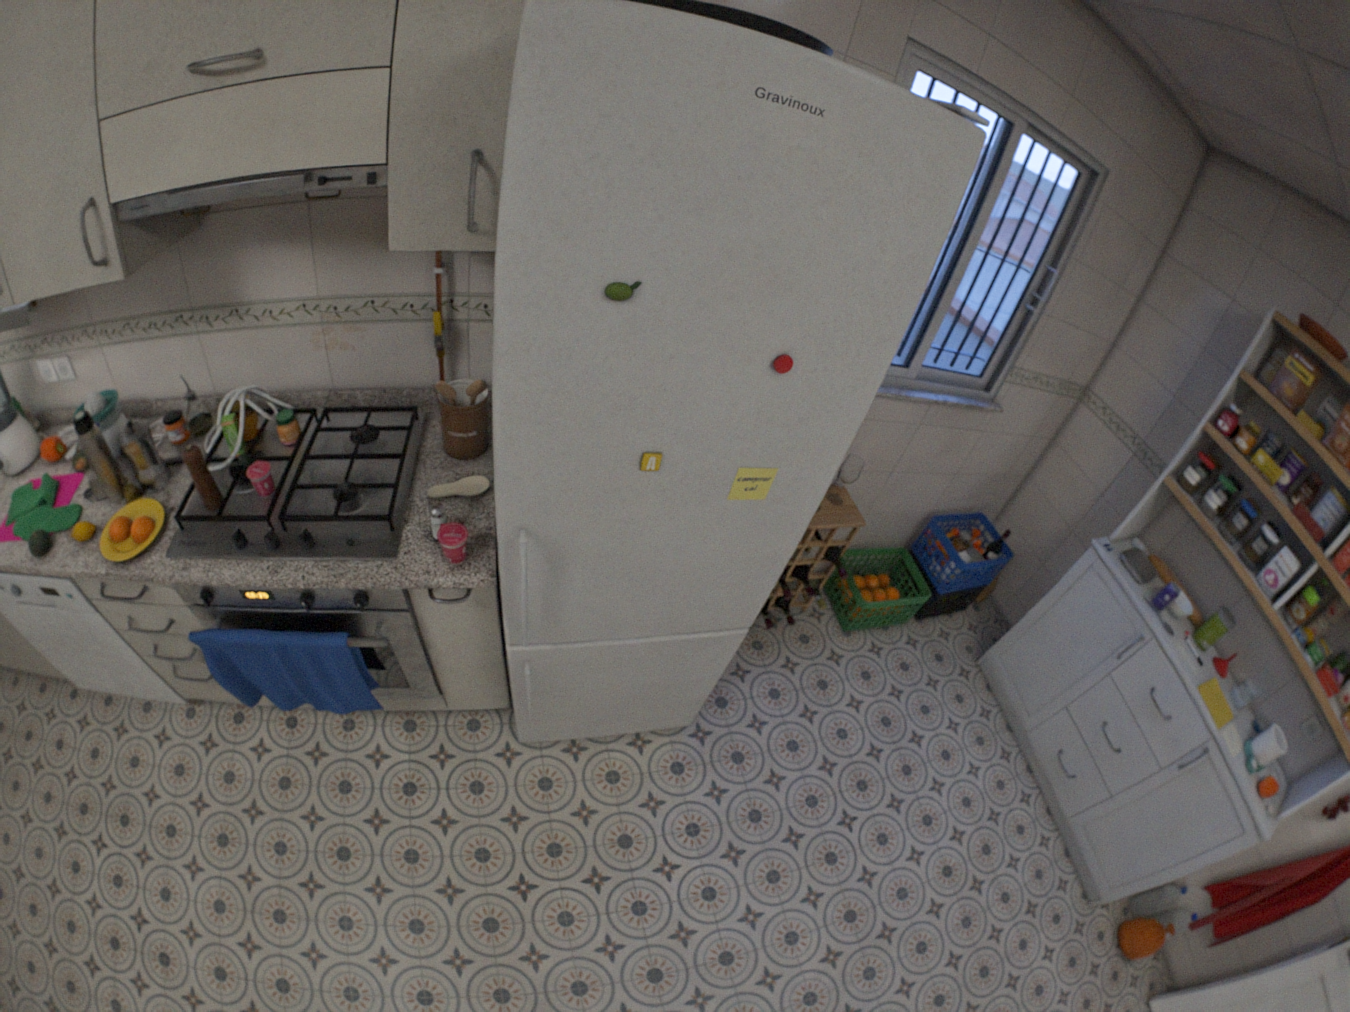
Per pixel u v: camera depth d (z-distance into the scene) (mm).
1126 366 1728
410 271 1085
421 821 1302
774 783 1649
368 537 981
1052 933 1227
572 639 1131
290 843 1103
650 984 1086
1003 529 2493
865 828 1557
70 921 514
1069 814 1526
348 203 922
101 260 526
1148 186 1214
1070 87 958
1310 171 591
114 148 419
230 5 364
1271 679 1021
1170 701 1209
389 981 909
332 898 1033
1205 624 1262
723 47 411
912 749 1822
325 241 963
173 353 985
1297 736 853
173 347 974
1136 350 1666
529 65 390
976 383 1852
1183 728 1135
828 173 535
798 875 1408
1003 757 1833
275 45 447
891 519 2281
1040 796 1697
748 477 881
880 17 835
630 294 596
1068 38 841
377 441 1185
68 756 891
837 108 476
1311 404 907
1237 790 866
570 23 367
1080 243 1378
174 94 419
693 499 890
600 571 975
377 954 958
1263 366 1076
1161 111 985
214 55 410
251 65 453
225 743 1236
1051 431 2116
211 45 395
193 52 387
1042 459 2237
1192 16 464
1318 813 658
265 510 953
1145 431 1663
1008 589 2444
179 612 900
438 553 1006
